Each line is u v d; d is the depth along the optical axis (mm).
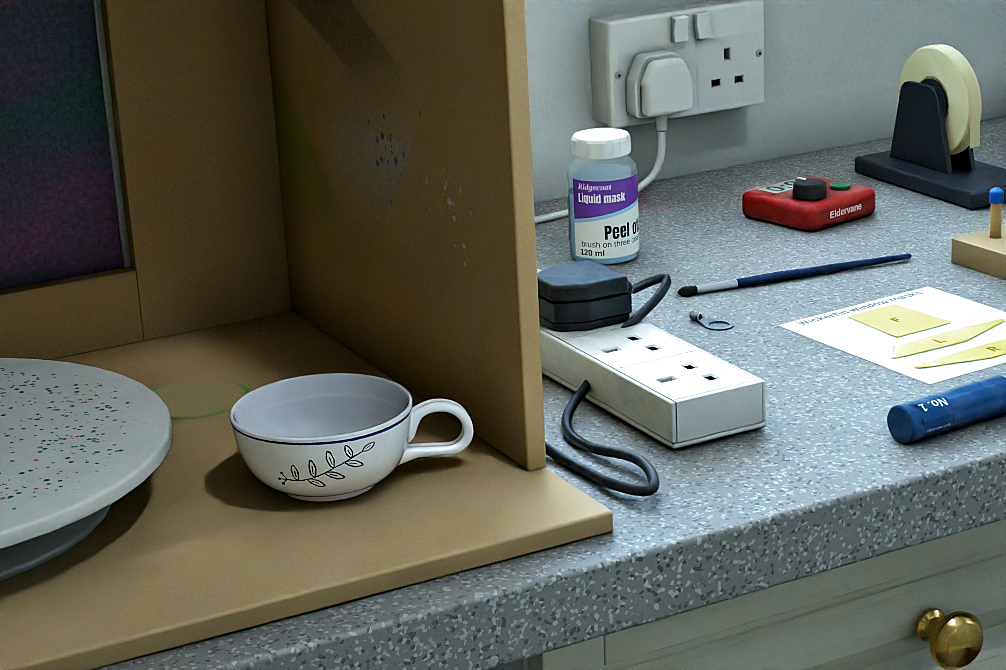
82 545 1014
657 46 1615
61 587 968
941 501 1083
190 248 1312
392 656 949
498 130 1028
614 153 1440
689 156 1699
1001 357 1237
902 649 1162
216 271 1325
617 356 1186
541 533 1004
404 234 1162
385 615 949
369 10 1145
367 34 1154
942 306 1335
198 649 926
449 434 1131
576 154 1450
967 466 1086
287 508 1044
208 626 932
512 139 1018
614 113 1614
